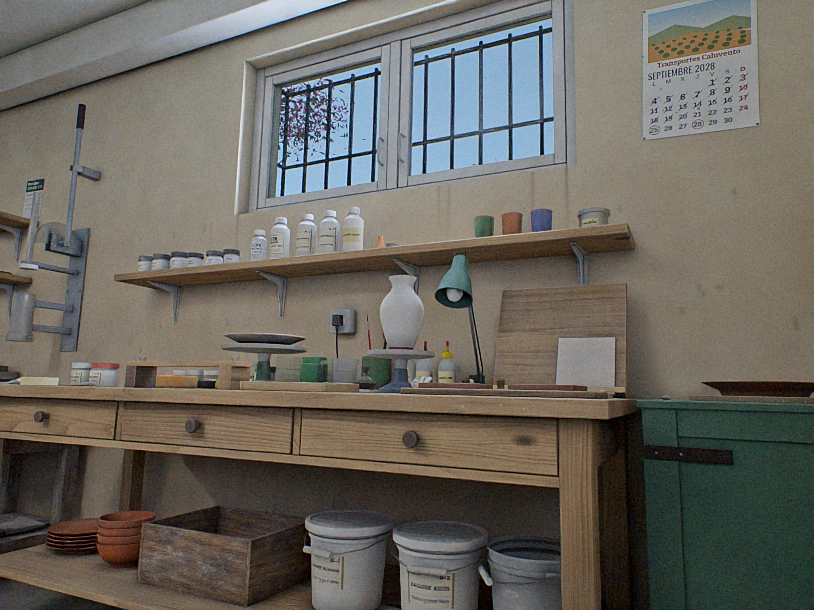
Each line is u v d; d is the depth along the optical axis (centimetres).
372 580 145.0
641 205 171.0
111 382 209.0
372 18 225.2
